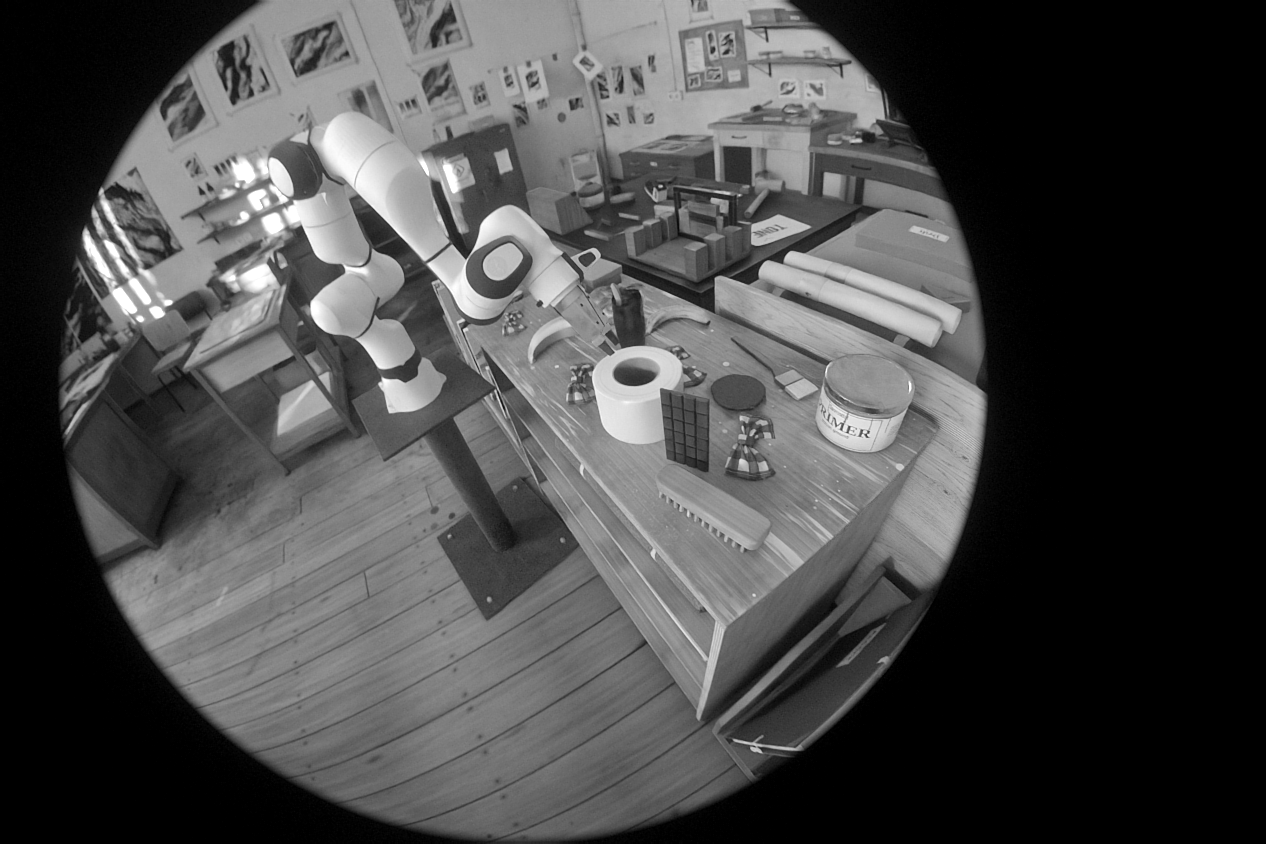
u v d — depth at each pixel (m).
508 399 1.359
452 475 1.297
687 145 3.446
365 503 2.030
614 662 1.193
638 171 3.748
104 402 2.166
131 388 4.066
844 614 0.736
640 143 4.508
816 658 0.941
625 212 1.645
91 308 3.504
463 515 1.809
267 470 2.483
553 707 1.138
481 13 3.839
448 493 1.931
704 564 0.519
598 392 0.691
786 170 3.107
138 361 3.988
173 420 3.535
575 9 4.078
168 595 1.859
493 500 1.447
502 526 1.518
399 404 1.095
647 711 1.062
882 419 0.512
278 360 2.083
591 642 1.260
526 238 0.652
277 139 3.671
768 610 0.572
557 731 1.083
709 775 0.880
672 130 3.986
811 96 2.571
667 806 0.845
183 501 2.478
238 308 2.309
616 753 0.997
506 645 1.324
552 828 0.869
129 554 2.196
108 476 1.996
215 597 1.786
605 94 4.563
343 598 1.627
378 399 1.190
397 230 0.680
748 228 1.057
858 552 0.742
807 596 0.689
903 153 1.829
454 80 4.080
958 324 0.680
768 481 0.582
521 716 1.139
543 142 4.808
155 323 3.497
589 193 1.741
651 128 4.230
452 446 1.227
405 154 0.608
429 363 1.114
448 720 1.176
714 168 3.208
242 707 1.319
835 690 0.588
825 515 0.515
